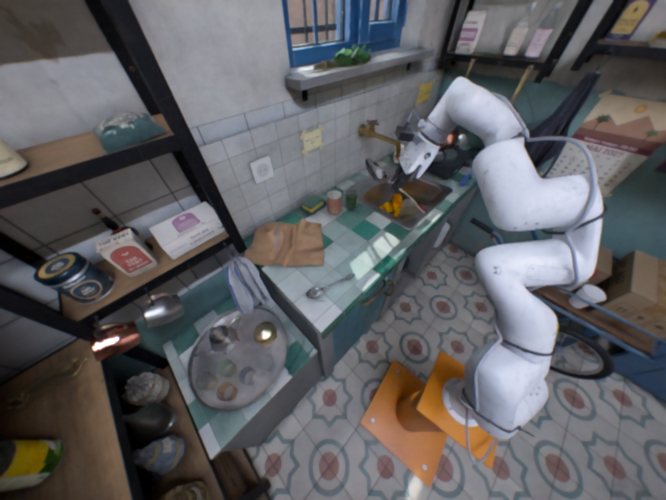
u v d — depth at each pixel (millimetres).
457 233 1911
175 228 609
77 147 412
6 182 331
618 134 1008
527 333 369
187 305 916
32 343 599
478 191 1599
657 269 989
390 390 1256
